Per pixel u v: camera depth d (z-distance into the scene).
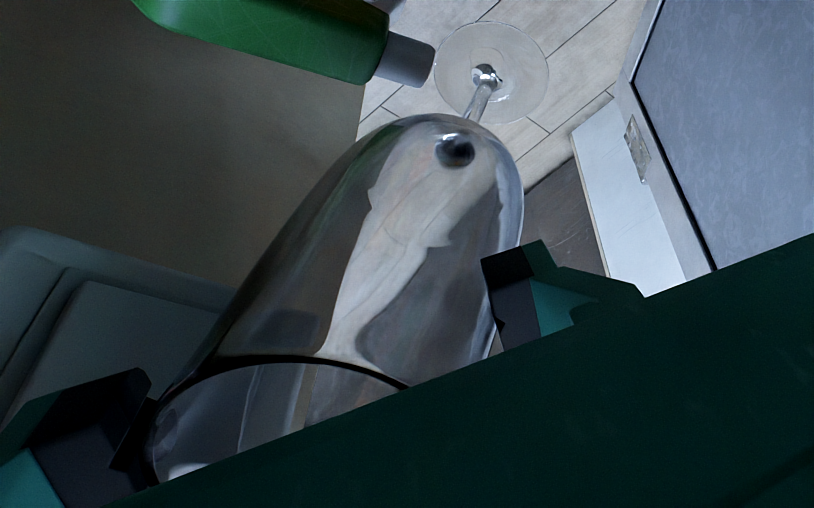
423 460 0.068
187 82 0.266
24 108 0.203
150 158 0.228
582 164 1.575
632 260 1.284
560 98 1.600
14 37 0.215
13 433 0.091
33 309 0.143
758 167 0.927
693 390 0.074
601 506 0.060
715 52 1.092
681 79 1.206
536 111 1.602
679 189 1.150
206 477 0.069
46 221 0.187
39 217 0.186
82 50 0.234
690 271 1.064
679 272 1.194
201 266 0.218
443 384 0.080
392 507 0.062
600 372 0.079
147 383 0.107
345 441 0.071
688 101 1.167
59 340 0.138
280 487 0.066
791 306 0.088
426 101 1.475
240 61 0.301
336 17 0.188
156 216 0.216
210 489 0.067
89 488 0.093
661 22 1.330
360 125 1.459
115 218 0.204
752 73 0.972
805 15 0.863
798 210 0.828
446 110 1.510
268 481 0.067
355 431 0.073
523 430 0.071
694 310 0.089
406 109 1.472
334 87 0.351
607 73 1.597
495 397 0.076
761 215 0.906
